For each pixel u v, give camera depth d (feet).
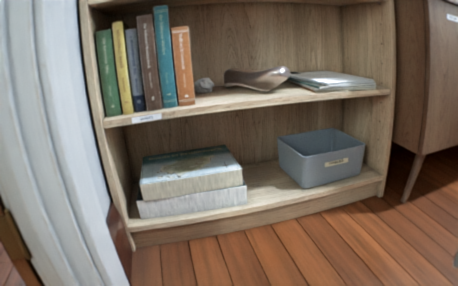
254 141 3.423
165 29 2.061
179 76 2.206
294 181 2.993
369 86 2.531
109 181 2.231
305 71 3.275
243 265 2.284
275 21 3.003
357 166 2.904
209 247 2.539
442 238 2.114
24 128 1.160
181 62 2.172
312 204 2.849
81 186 1.452
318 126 3.554
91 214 1.535
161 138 3.164
